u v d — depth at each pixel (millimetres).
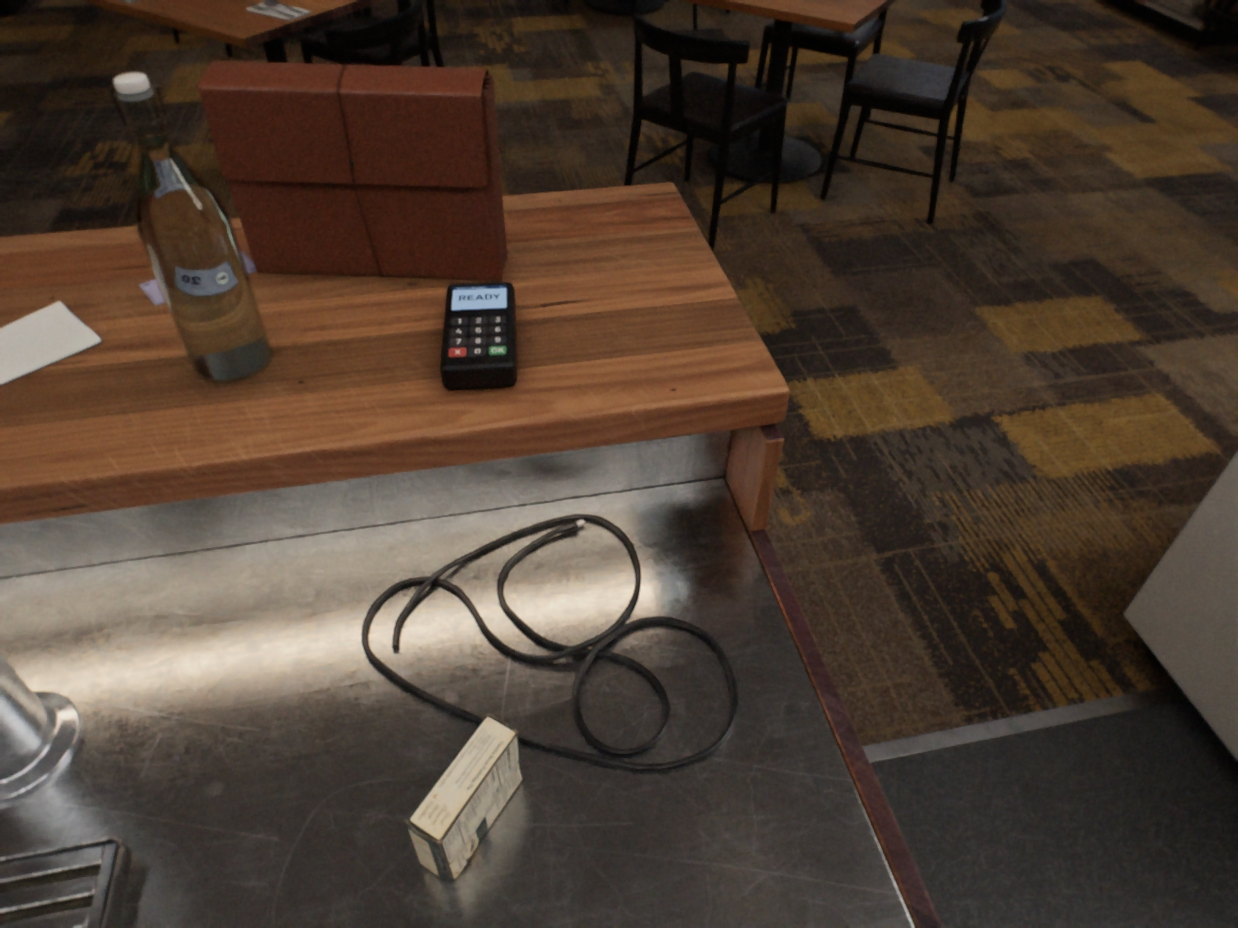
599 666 880
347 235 1011
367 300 1011
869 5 3050
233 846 743
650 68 4655
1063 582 2087
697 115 3006
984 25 2954
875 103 3227
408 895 716
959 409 2565
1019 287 3070
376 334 961
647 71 4621
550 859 738
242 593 942
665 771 798
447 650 892
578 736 823
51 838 746
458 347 887
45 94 4272
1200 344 2826
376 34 2846
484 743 721
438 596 943
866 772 798
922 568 2113
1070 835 1637
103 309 990
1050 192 3625
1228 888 1570
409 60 4698
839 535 2190
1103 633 1979
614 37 5026
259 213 996
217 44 4845
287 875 726
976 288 3062
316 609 928
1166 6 5224
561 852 743
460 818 682
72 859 709
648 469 1049
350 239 1015
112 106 4172
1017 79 4602
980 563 2128
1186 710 1836
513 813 767
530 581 959
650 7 5386
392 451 843
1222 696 1680
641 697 854
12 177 3602
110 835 749
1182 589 1743
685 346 952
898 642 1953
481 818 721
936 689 1865
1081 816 1664
